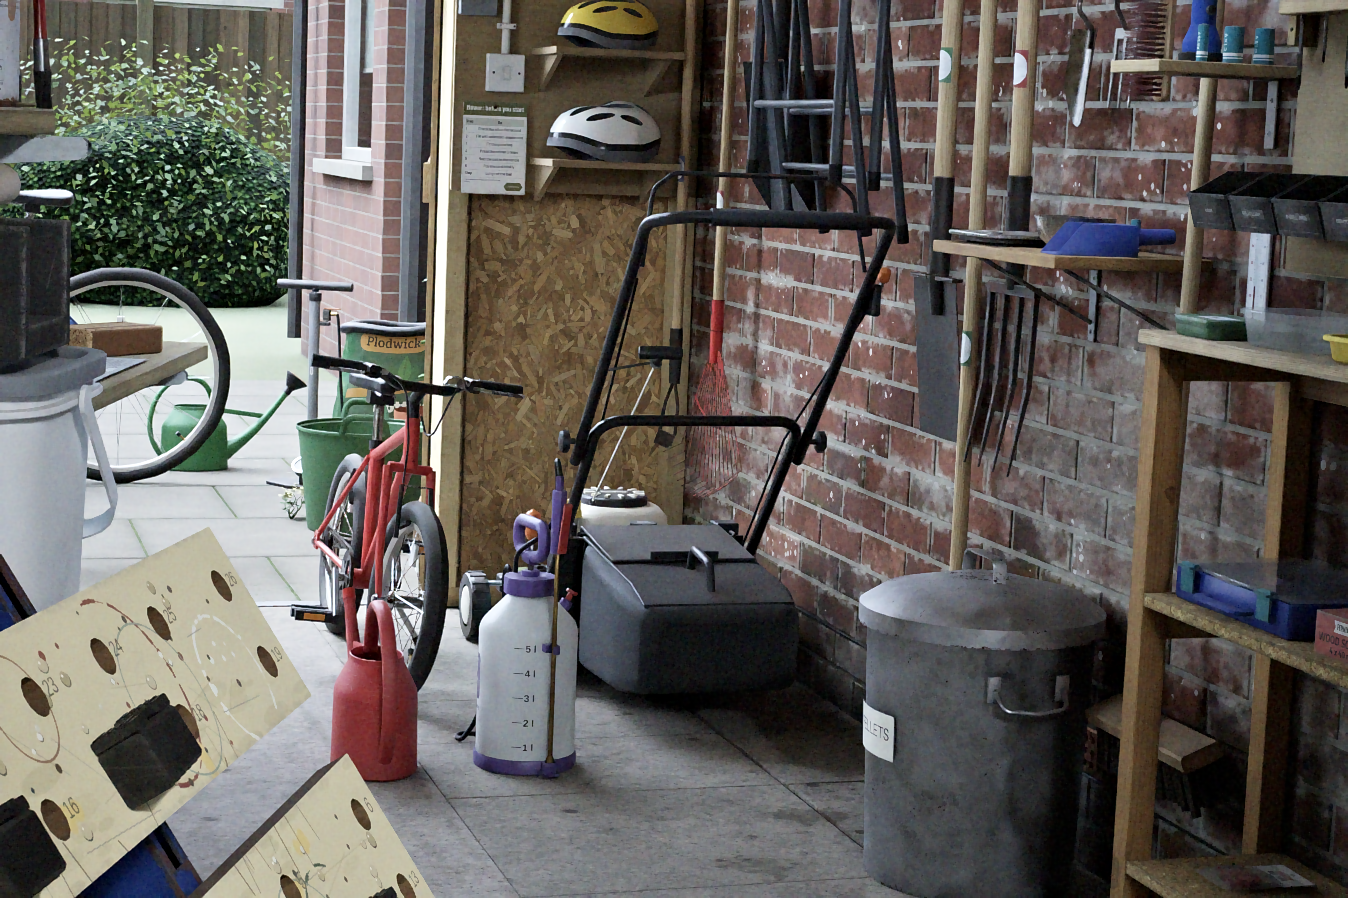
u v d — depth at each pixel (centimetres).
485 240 571.1
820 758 447.0
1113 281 375.6
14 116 168.8
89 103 1534.3
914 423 450.5
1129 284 370.6
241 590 134.0
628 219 580.7
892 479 460.6
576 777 427.0
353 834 129.8
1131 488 370.0
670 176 432.6
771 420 470.1
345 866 126.4
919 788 364.4
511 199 571.6
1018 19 389.4
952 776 361.7
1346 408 314.4
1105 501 378.2
